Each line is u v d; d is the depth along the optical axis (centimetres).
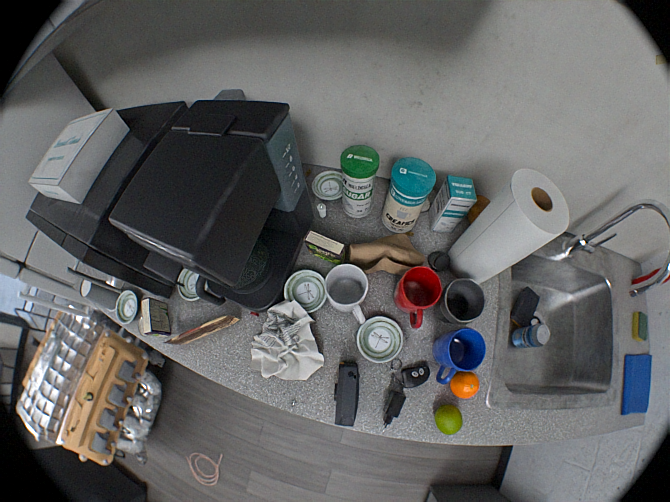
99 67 38.9
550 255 55.3
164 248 22.7
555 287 66.9
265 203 33.9
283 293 53.6
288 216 46.8
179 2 26.4
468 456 102.3
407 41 31.1
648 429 27.3
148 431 82.9
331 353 48.4
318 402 44.3
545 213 28.8
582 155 35.6
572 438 34.9
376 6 26.7
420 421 42.0
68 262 52.5
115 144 35.8
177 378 122.9
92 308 81.2
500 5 20.2
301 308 49.0
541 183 31.1
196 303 52.6
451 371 38.7
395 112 45.7
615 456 34.4
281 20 31.3
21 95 21.8
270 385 45.7
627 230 45.0
